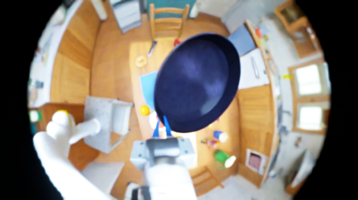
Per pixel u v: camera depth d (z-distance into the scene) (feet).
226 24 6.067
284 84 2.886
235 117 5.497
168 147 0.396
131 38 4.195
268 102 3.110
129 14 2.901
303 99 1.712
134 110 4.069
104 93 3.709
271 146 2.715
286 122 2.841
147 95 1.900
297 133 1.926
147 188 0.201
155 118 1.809
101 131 1.711
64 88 1.524
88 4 1.425
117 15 2.489
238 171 5.173
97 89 3.601
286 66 2.490
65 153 0.306
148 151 0.370
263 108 3.437
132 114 4.031
